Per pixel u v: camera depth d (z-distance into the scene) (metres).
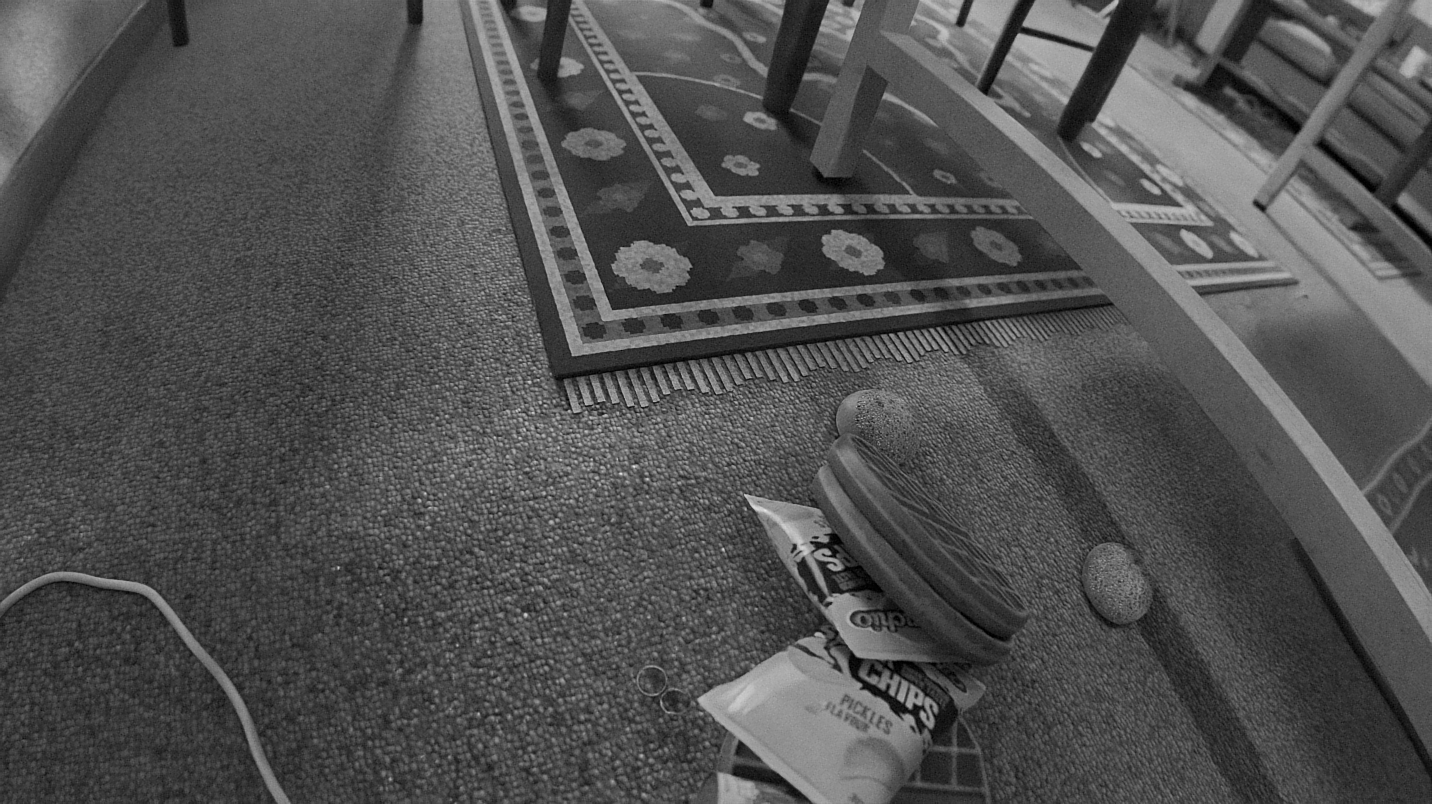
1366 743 0.439
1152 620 0.496
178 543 0.376
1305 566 0.572
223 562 0.377
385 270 0.578
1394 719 0.461
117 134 0.645
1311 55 2.140
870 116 0.747
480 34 0.944
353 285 0.558
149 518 0.380
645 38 1.036
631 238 0.664
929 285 0.722
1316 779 0.411
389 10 0.984
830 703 0.313
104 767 0.275
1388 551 0.295
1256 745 0.428
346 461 0.448
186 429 0.430
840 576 0.377
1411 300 1.404
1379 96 1.931
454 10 1.016
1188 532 0.572
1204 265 0.984
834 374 0.606
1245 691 0.462
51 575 0.327
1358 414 0.833
